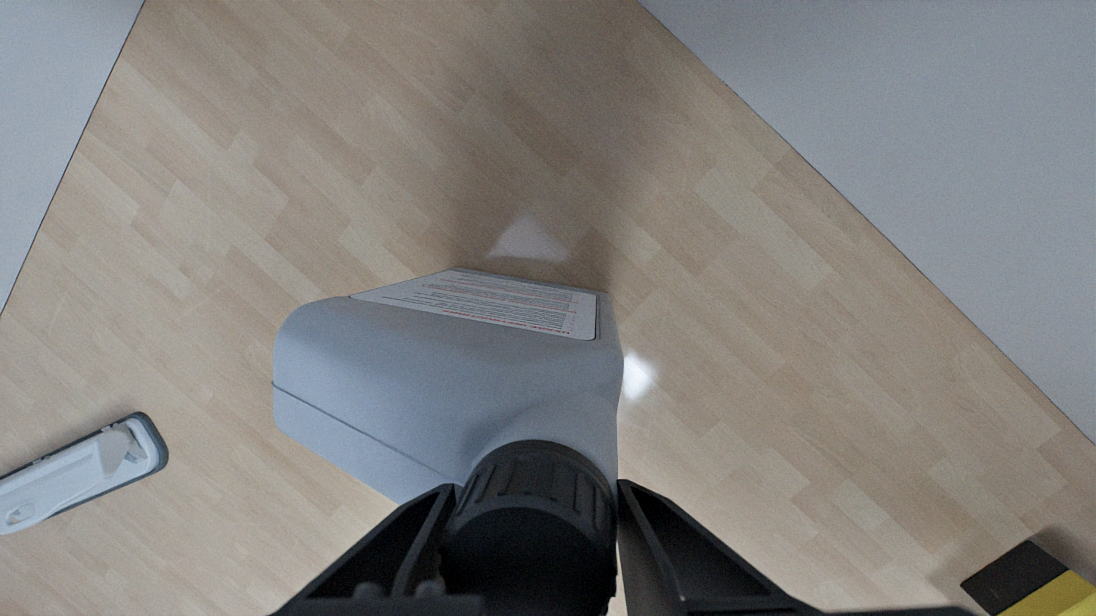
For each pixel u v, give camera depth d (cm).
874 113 20.9
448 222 33.8
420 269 34.9
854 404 32.8
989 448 32.2
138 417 41.0
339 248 35.4
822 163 28.3
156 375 40.5
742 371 33.4
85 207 37.6
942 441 32.6
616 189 31.7
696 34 26.9
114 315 39.6
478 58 30.9
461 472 11.3
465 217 33.5
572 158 31.6
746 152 30.1
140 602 47.5
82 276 39.2
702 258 32.0
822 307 31.6
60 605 49.4
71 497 37.4
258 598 44.9
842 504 34.7
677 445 35.3
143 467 41.4
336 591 8.4
